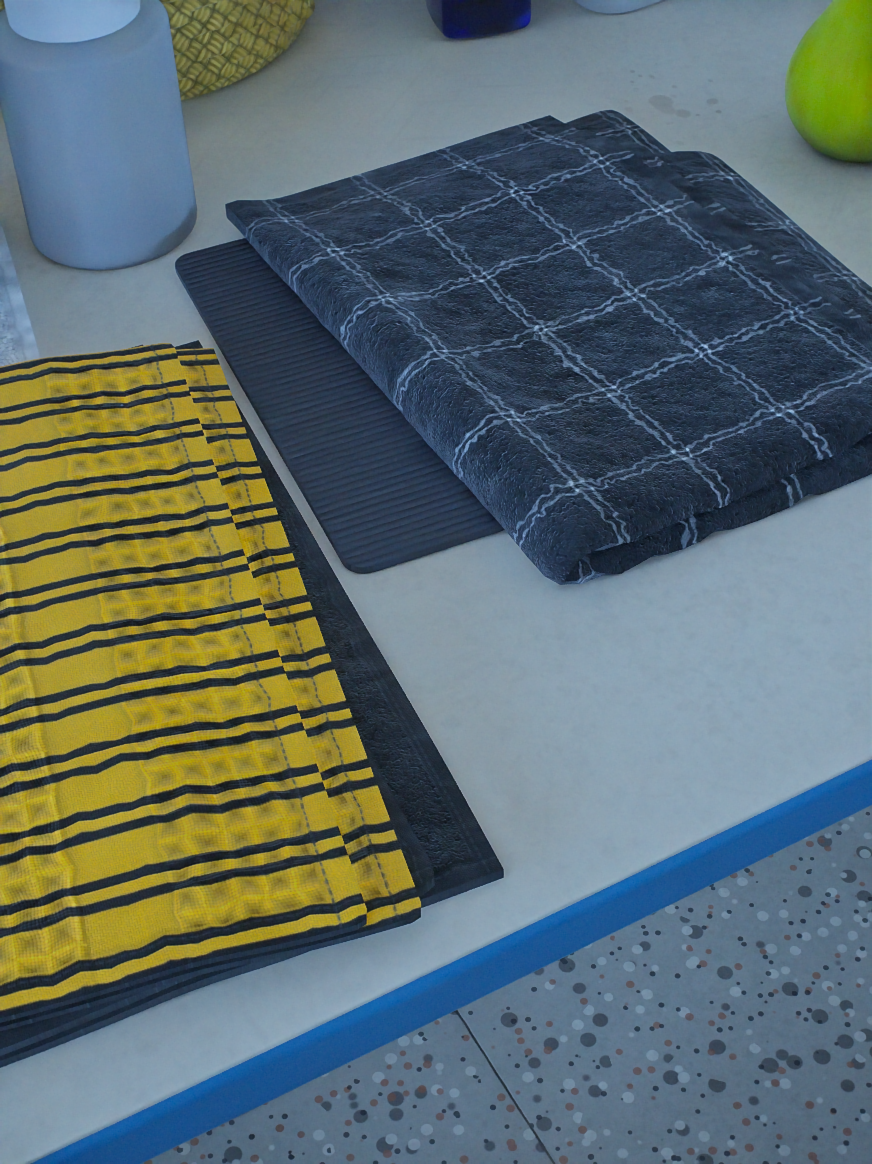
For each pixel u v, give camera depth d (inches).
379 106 31.60
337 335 25.85
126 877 18.80
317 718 20.69
